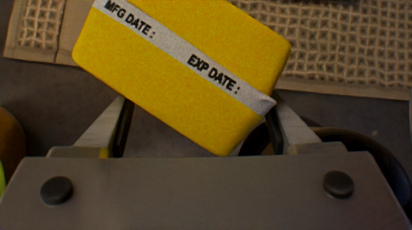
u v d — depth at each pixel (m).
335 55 0.218
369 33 0.222
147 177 0.073
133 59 0.106
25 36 0.207
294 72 0.214
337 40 0.219
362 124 0.215
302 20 0.220
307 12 0.221
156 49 0.106
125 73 0.105
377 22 0.223
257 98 0.106
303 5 0.222
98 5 0.108
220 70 0.107
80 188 0.070
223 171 0.075
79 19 0.211
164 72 0.106
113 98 0.207
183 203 0.067
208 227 0.062
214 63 0.107
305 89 0.213
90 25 0.107
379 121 0.216
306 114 0.214
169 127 0.207
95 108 0.206
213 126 0.105
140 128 0.206
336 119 0.214
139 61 0.106
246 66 0.109
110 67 0.106
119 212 0.065
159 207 0.066
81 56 0.106
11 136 0.166
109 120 0.114
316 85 0.214
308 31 0.219
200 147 0.206
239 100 0.106
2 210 0.064
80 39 0.107
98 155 0.095
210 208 0.066
